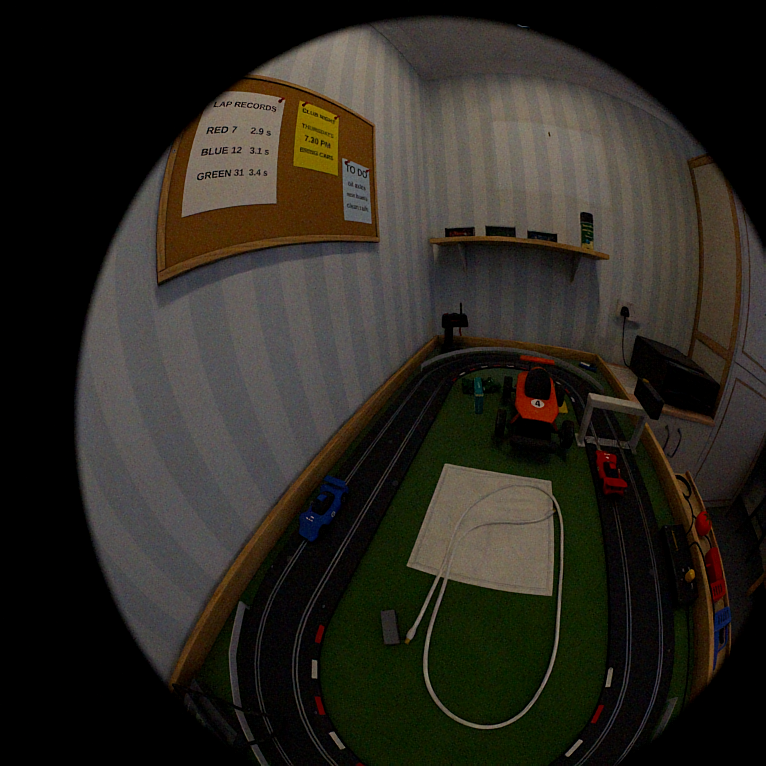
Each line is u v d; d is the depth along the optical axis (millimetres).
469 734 119
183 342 176
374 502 436
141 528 92
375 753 88
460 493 455
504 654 213
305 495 440
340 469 511
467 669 202
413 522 408
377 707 153
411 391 791
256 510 341
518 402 531
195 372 207
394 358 847
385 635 236
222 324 241
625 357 970
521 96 397
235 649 147
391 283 737
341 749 80
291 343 400
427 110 579
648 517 319
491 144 650
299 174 257
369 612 273
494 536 372
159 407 147
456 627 255
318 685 160
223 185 127
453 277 1103
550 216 780
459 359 1004
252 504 332
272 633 205
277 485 398
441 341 1206
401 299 827
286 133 166
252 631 195
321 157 280
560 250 787
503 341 1101
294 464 445
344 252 485
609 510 362
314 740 79
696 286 546
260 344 327
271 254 294
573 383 795
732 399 424
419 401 735
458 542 365
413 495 459
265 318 325
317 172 295
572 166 580
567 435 471
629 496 374
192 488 206
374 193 499
